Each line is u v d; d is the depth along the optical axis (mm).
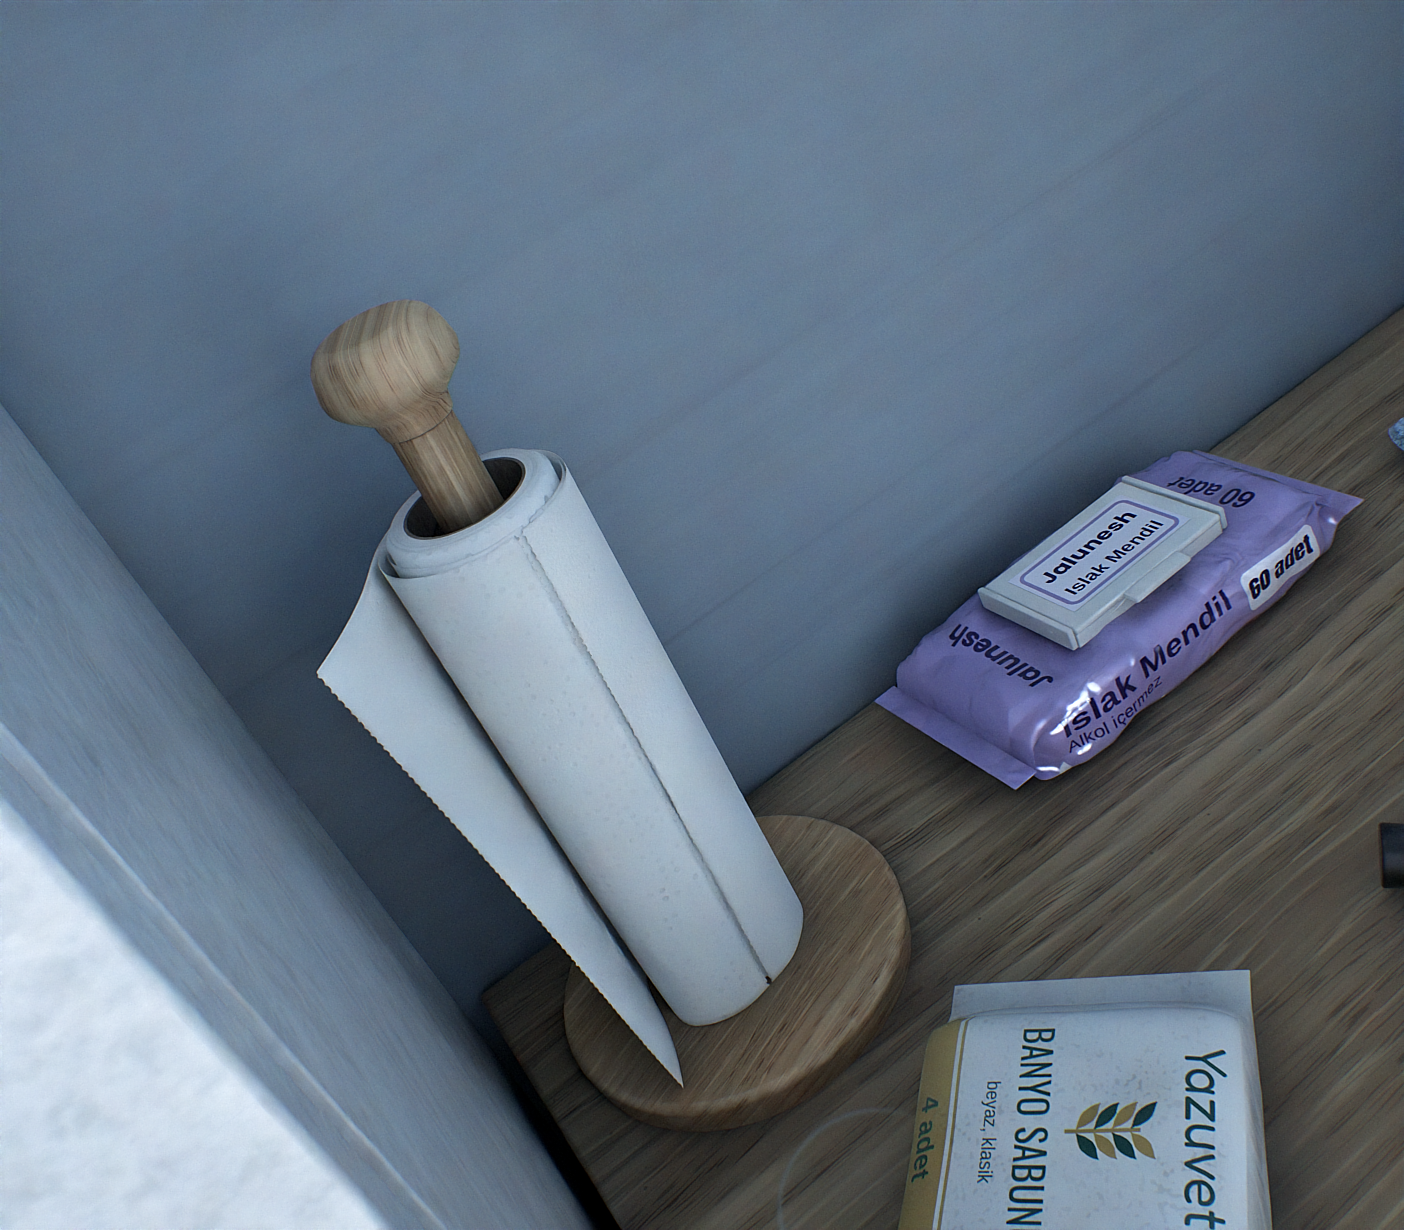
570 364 571
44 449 490
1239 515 635
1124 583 610
